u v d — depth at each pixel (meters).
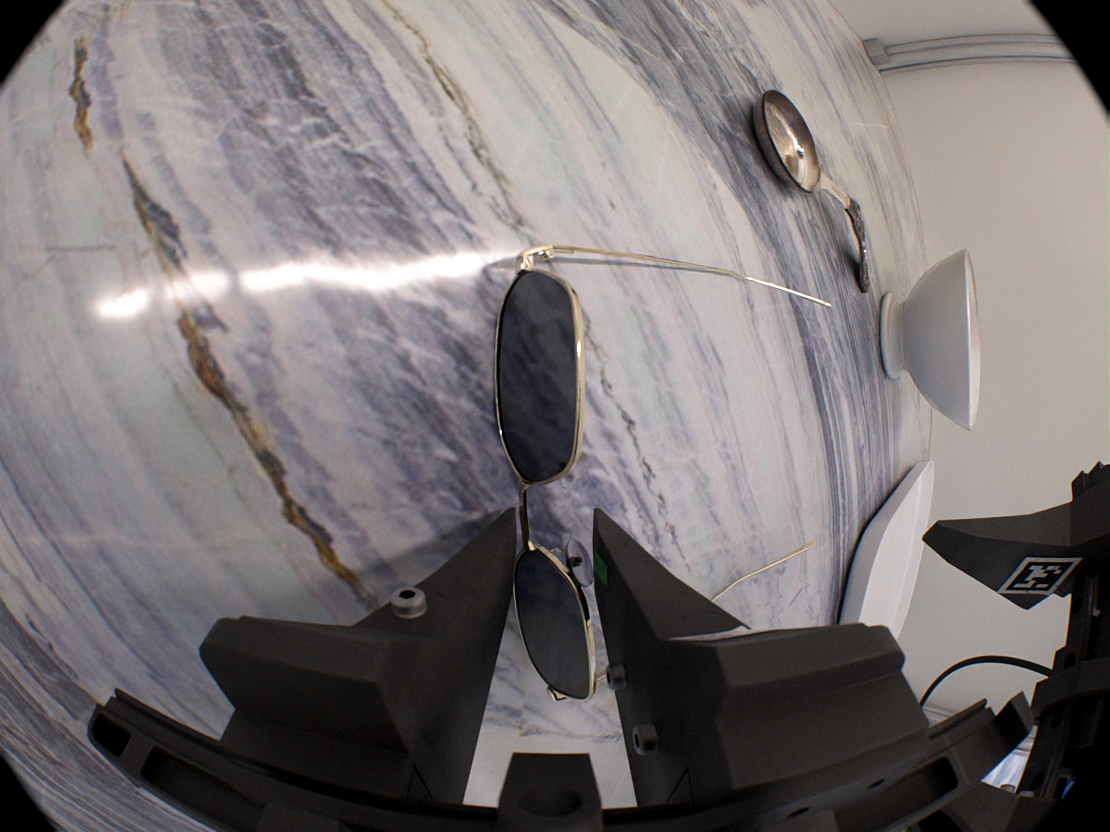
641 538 0.158
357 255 0.099
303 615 0.098
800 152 0.204
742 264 0.179
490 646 0.094
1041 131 0.215
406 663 0.053
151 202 0.068
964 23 0.209
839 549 0.279
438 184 0.107
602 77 0.132
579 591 0.108
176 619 0.079
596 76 0.130
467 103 0.108
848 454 0.266
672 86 0.151
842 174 0.251
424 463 0.113
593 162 0.133
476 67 0.107
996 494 0.384
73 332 0.061
